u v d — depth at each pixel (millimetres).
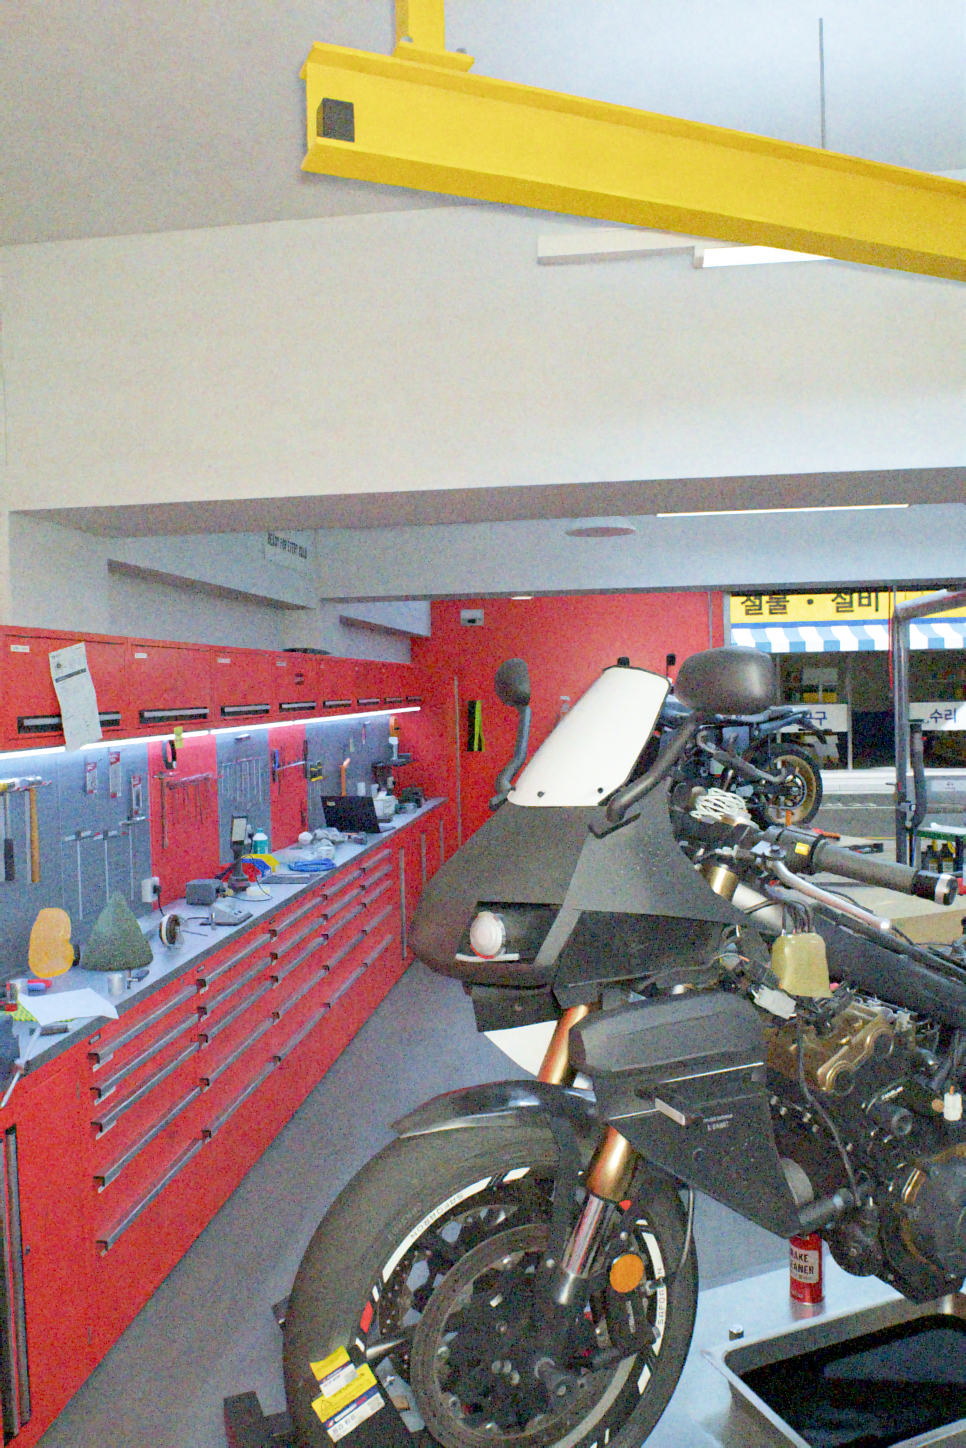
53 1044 2742
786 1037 1542
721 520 5915
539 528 6045
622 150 1509
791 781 7206
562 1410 1439
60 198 2766
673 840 1365
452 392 2894
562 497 3075
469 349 2885
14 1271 2542
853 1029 1499
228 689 4540
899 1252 1537
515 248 2860
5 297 3050
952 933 4500
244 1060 4107
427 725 8872
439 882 1422
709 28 2104
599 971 1349
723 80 2291
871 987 1515
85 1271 2881
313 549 6182
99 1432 2708
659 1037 1314
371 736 8229
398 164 1366
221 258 2964
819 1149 1659
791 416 2783
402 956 7005
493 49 2162
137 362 3005
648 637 9616
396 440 2918
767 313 2782
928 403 2738
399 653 9413
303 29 2079
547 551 6043
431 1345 1363
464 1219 1519
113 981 3182
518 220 2856
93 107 2336
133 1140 3170
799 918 1466
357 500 3048
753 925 1378
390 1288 1481
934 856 7094
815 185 1638
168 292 2987
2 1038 2406
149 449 3009
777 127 2493
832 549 5844
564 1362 1371
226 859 5221
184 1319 3209
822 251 1672
